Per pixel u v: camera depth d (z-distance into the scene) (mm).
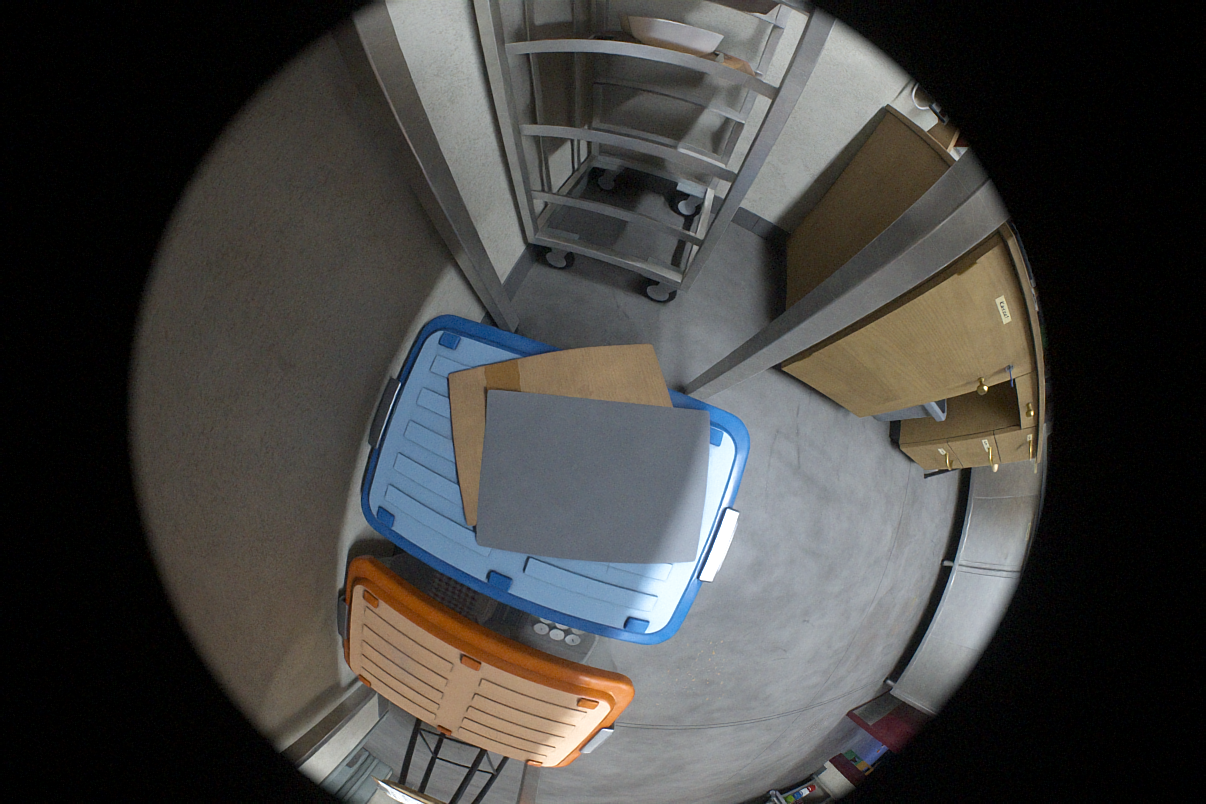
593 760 451
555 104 379
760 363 356
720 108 363
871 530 611
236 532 115
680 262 754
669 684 537
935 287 155
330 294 219
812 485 644
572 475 331
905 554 579
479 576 314
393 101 97
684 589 315
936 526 588
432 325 390
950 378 235
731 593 594
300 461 236
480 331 388
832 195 427
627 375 361
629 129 534
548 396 343
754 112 359
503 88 211
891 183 189
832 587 581
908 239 80
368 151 151
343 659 294
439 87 154
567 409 343
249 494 146
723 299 735
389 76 68
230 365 107
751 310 732
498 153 357
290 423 211
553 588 314
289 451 215
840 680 472
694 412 350
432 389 356
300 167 88
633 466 334
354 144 128
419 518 321
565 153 563
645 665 554
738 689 520
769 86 118
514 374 351
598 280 736
